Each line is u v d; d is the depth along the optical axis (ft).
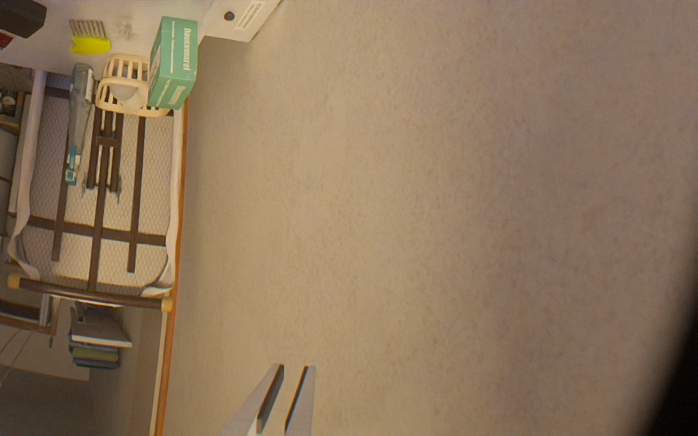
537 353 0.424
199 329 3.007
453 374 0.681
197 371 2.815
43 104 3.985
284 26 2.443
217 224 3.117
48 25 3.154
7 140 15.036
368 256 1.274
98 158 3.782
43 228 3.454
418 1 1.225
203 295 3.099
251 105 2.827
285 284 1.875
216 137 3.516
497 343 0.566
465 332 0.696
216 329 2.660
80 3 2.823
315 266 1.638
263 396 0.368
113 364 6.112
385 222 1.222
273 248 2.106
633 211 0.266
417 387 0.803
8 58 3.812
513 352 0.501
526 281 0.539
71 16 2.986
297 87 2.168
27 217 3.432
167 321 3.813
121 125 3.752
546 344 0.406
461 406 0.601
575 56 0.519
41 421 7.367
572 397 0.266
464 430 0.551
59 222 3.466
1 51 3.708
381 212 1.260
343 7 1.776
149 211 3.577
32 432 6.722
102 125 3.925
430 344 0.819
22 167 3.674
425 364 0.808
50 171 3.708
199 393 2.650
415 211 1.071
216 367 2.480
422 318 0.893
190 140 4.378
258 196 2.455
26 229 3.458
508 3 0.781
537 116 0.627
